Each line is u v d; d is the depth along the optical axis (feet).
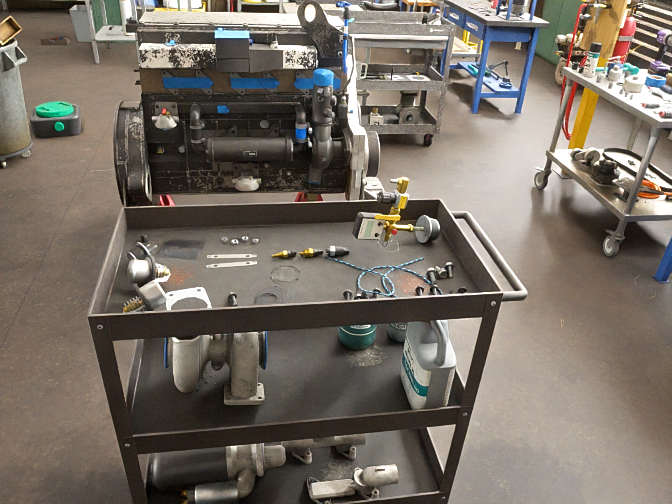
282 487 5.866
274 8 30.283
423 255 5.151
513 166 14.503
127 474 4.753
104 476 6.339
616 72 11.114
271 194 12.412
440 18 14.461
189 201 11.933
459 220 11.895
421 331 4.987
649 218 10.480
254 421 5.013
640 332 9.067
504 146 15.658
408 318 4.328
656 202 10.905
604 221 12.239
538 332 8.929
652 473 6.778
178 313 3.950
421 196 12.743
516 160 14.855
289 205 5.374
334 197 12.459
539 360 8.380
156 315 3.928
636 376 8.198
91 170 12.934
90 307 3.905
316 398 5.283
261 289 4.580
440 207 5.599
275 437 4.815
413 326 5.076
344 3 16.843
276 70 8.555
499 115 17.919
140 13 23.001
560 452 6.979
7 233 10.488
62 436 6.758
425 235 5.260
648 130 17.597
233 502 5.525
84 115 15.893
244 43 7.833
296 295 4.540
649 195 11.105
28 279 9.336
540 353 8.513
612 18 11.978
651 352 8.666
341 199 12.397
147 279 4.403
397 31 13.371
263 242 5.185
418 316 4.334
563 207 12.693
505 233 11.541
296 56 8.192
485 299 4.353
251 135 9.013
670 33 11.355
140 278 4.364
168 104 8.414
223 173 9.134
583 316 9.343
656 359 8.535
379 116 14.750
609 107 19.408
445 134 16.179
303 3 8.071
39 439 6.699
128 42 23.173
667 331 9.126
